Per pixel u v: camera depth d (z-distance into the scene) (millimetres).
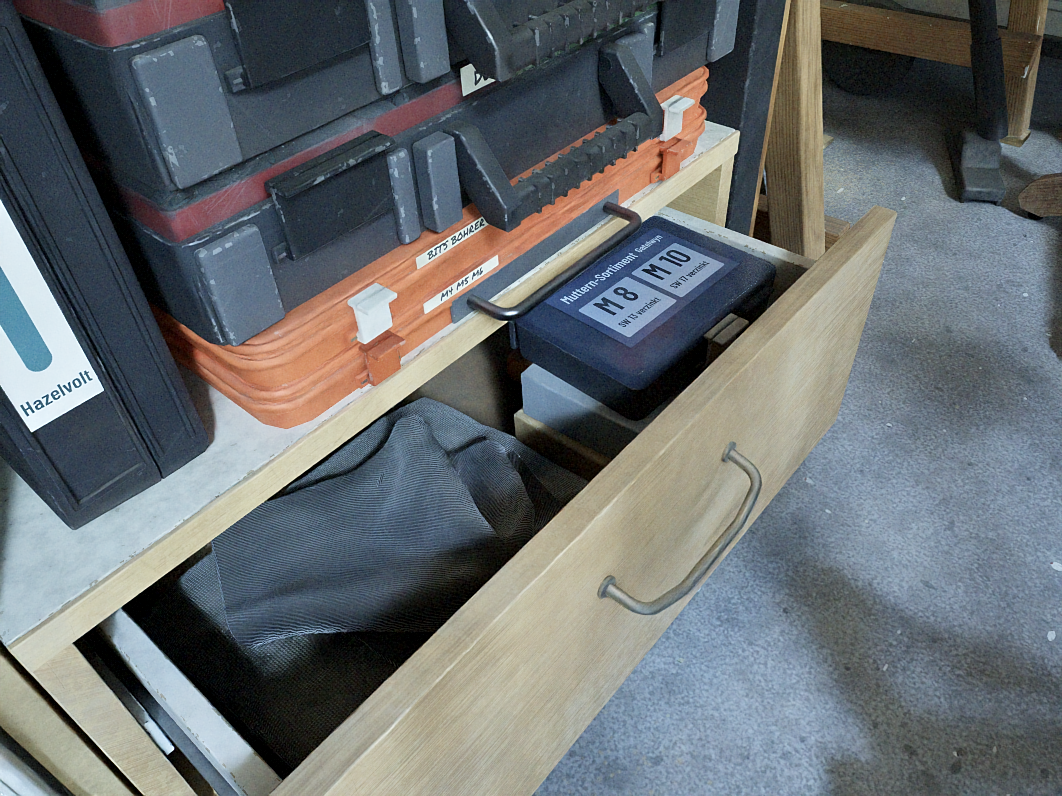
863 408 940
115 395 342
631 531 443
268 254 366
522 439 643
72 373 323
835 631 736
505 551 436
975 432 905
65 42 296
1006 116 1259
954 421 919
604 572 438
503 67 370
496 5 407
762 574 783
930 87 1559
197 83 300
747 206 715
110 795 423
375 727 326
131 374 344
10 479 402
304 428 419
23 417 315
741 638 735
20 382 309
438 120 410
